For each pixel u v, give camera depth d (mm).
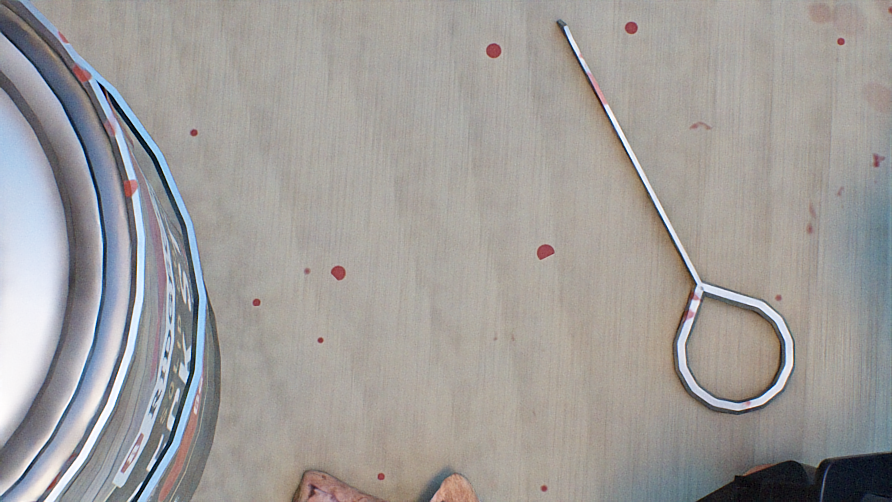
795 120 756
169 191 634
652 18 761
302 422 736
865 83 758
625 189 751
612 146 753
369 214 749
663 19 761
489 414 737
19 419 550
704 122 755
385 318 742
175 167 751
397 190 750
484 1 762
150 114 754
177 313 625
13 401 551
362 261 746
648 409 738
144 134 634
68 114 557
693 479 734
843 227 749
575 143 753
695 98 757
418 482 733
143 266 548
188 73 757
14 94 561
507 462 734
